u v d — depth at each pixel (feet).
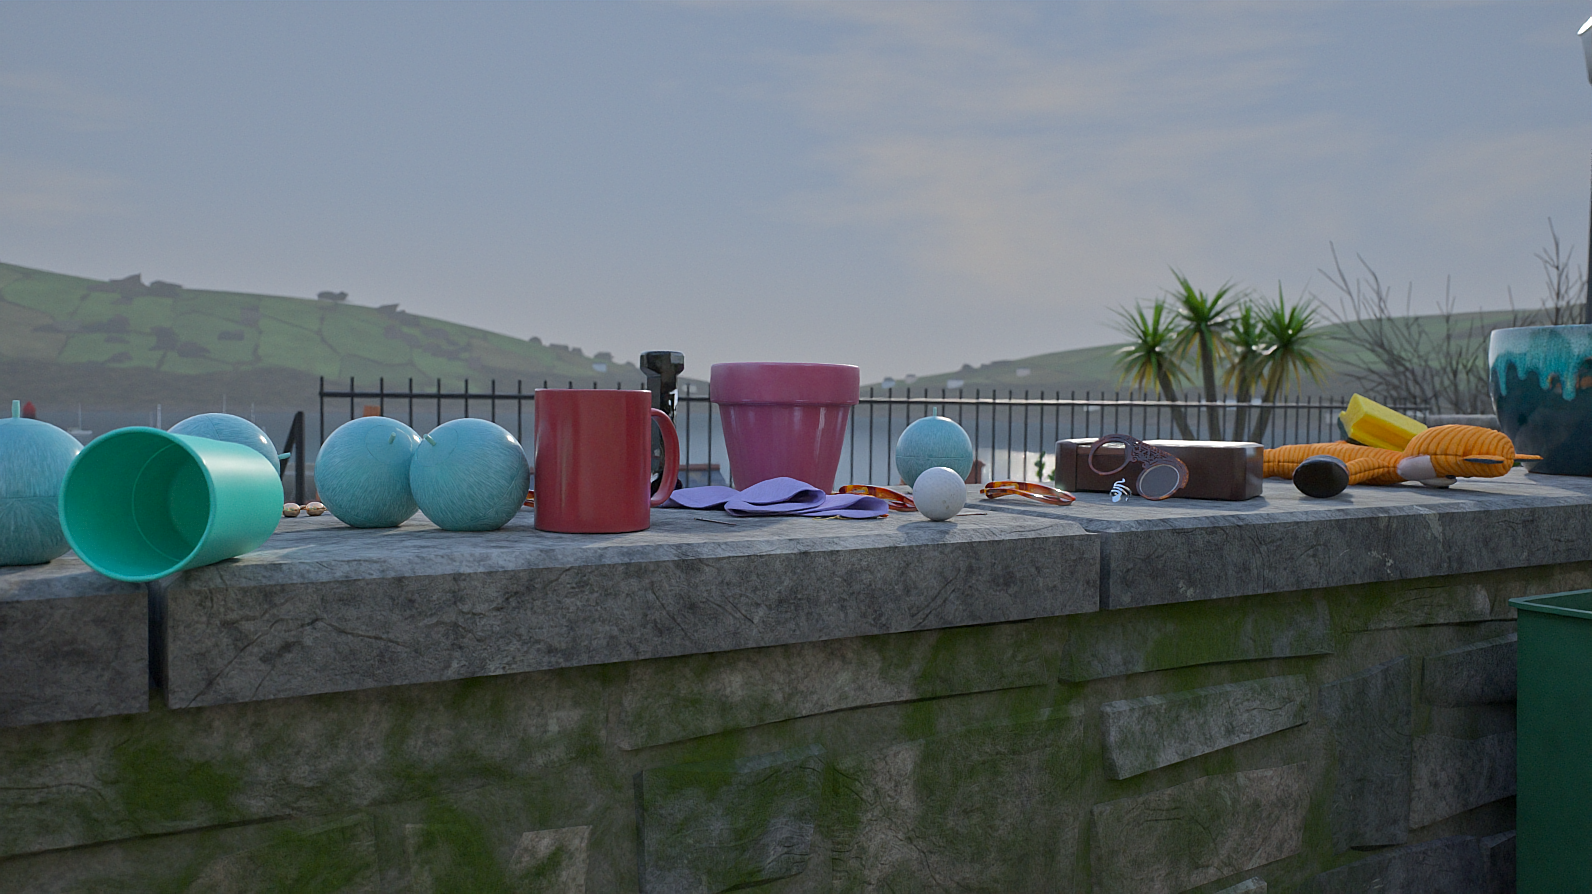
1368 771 4.026
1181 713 3.542
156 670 2.309
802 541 2.840
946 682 3.105
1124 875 3.458
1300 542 3.710
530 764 2.563
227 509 2.081
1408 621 4.115
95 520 2.101
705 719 2.752
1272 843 3.798
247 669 2.211
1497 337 5.965
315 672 2.270
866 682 2.974
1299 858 3.884
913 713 3.077
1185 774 3.598
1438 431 4.721
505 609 2.449
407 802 2.440
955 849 3.147
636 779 2.685
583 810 2.632
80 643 2.079
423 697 2.435
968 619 3.057
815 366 3.734
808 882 2.936
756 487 3.506
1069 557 3.226
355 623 2.303
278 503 2.314
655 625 2.618
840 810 2.962
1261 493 4.325
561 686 2.588
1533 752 3.952
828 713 2.944
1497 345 5.954
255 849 2.295
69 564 2.263
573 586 2.520
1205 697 3.592
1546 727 3.916
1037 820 3.278
